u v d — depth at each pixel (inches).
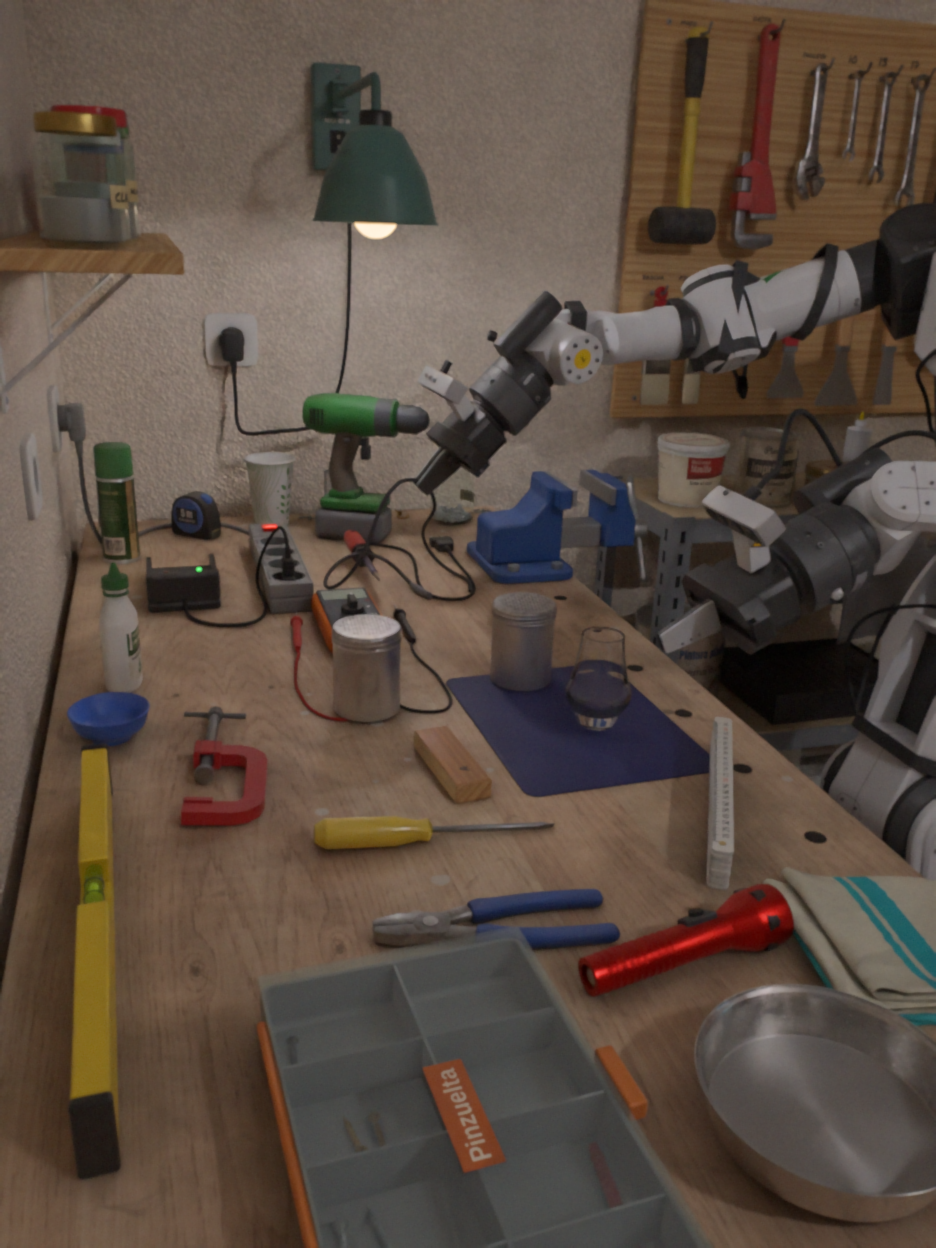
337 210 51.03
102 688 43.15
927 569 56.64
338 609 48.94
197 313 64.49
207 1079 23.98
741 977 27.89
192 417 66.65
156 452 66.81
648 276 70.46
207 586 51.52
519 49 64.18
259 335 65.98
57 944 28.16
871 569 38.24
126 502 57.18
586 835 34.09
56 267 34.12
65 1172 21.55
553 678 45.56
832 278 55.65
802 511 40.47
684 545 66.53
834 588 37.96
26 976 26.96
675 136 67.59
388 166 50.63
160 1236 20.28
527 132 66.07
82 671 44.65
